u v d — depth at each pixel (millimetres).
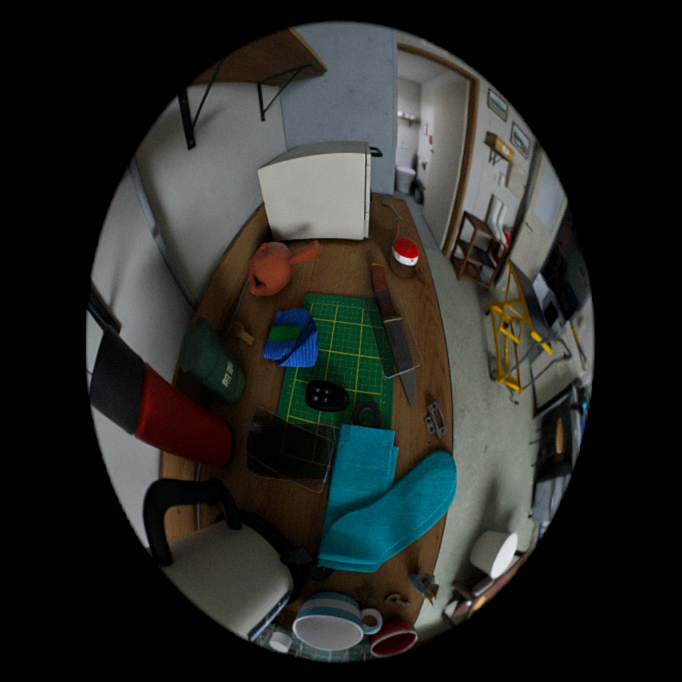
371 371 282
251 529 145
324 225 400
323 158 266
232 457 217
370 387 271
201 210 222
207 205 235
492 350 1185
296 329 304
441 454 212
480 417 956
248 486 204
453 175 1082
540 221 494
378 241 436
